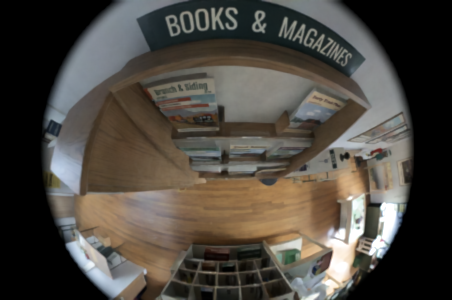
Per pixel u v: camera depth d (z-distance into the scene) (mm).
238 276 686
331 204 1588
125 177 242
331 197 1637
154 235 1411
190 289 460
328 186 1715
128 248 1207
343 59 129
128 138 261
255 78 262
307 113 345
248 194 1709
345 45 89
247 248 1281
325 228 1430
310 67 146
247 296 474
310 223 1504
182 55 141
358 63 108
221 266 926
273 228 1523
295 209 1612
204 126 454
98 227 1201
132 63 154
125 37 105
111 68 167
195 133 487
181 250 1364
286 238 1446
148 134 313
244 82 279
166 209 1591
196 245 1326
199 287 516
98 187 138
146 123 297
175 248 1368
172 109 334
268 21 115
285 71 153
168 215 1560
